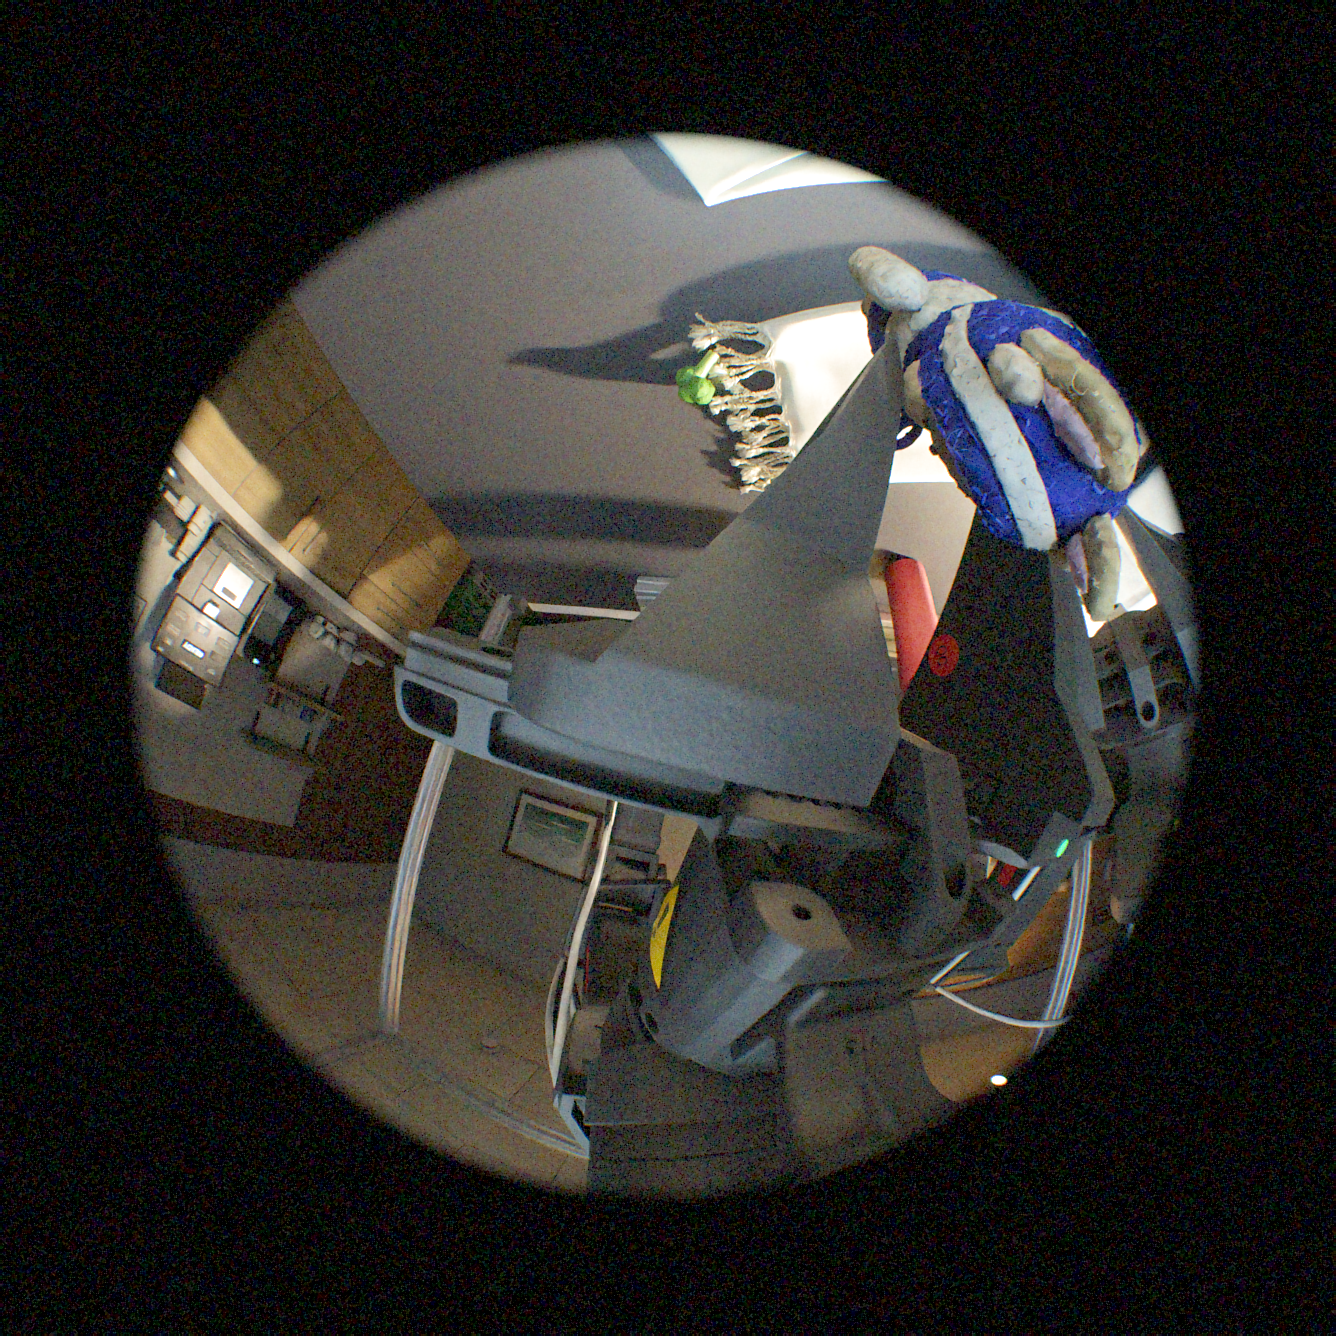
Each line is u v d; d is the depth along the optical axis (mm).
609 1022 68
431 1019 795
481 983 1262
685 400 218
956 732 60
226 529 447
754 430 250
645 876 309
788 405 210
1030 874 117
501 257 119
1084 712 61
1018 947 975
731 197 74
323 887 1161
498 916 1664
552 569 515
